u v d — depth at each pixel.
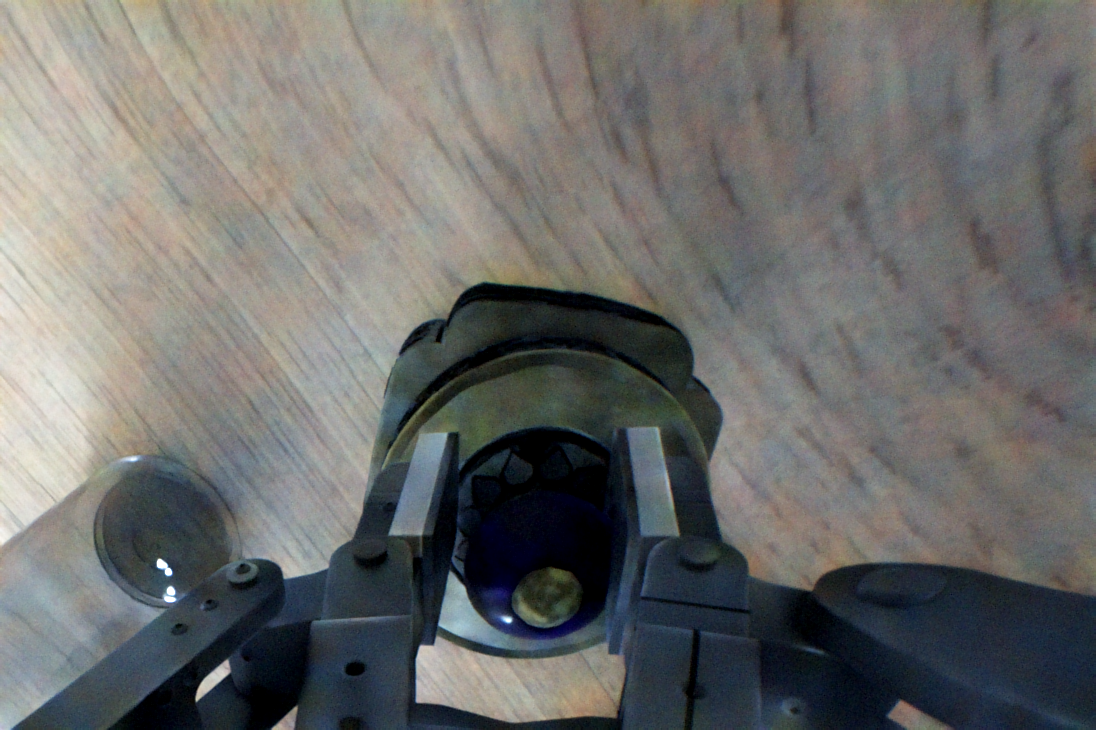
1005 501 0.193
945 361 0.180
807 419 0.189
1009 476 0.190
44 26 0.190
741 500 0.204
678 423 0.128
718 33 0.163
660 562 0.092
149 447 0.250
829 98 0.164
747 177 0.170
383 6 0.170
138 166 0.201
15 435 0.262
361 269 0.201
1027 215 0.170
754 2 0.161
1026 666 0.071
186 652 0.100
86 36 0.188
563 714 0.262
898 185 0.169
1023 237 0.172
